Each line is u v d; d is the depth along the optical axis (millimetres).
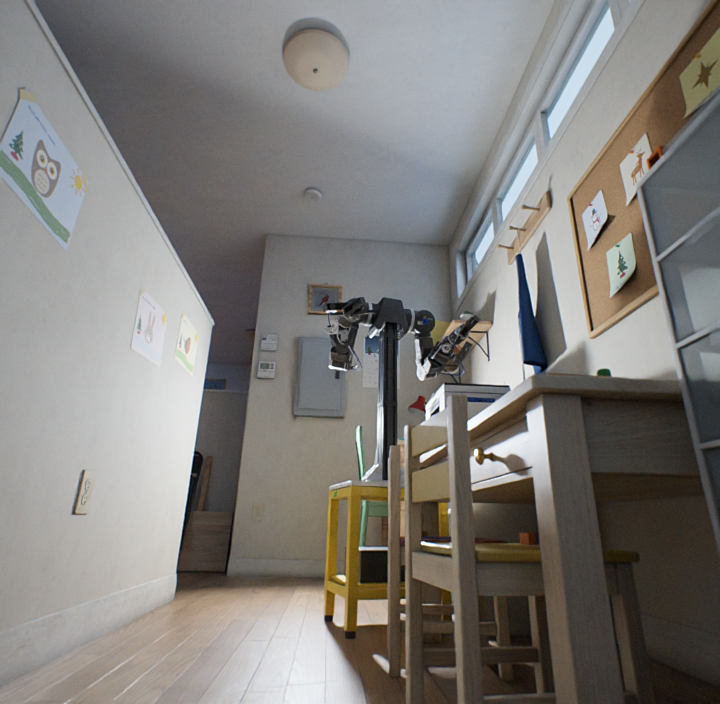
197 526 3399
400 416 3519
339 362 1933
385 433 1841
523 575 701
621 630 710
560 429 675
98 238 1316
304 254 3939
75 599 1289
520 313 2108
